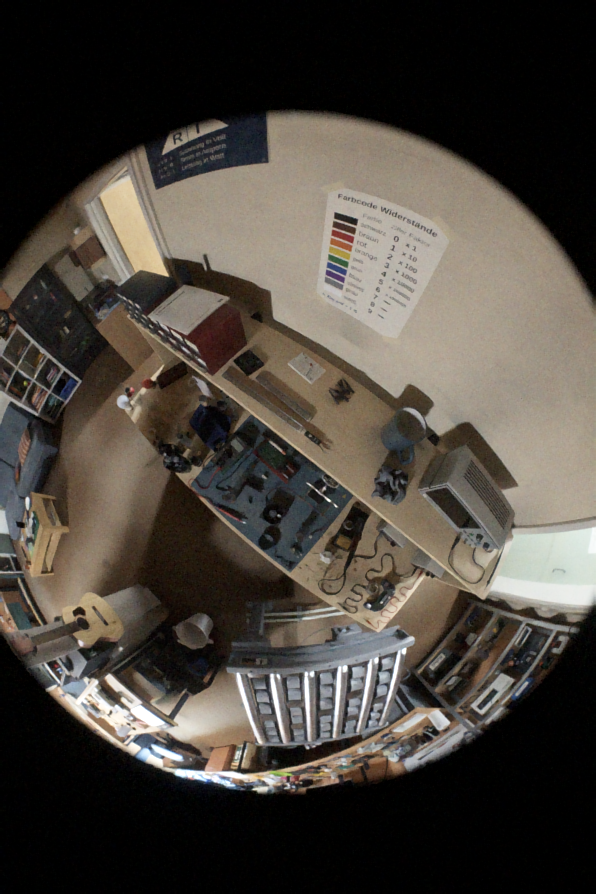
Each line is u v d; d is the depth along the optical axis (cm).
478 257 13.6
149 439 97.0
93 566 145.0
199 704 106.4
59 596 126.5
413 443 42.7
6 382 79.8
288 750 72.5
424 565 70.1
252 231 34.5
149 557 151.7
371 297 35.7
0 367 65.9
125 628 84.6
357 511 88.0
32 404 140.4
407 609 139.6
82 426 182.2
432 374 40.8
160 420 99.3
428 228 15.4
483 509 34.5
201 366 57.4
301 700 62.7
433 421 51.8
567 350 9.6
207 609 142.3
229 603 144.4
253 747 75.1
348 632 92.0
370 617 76.6
